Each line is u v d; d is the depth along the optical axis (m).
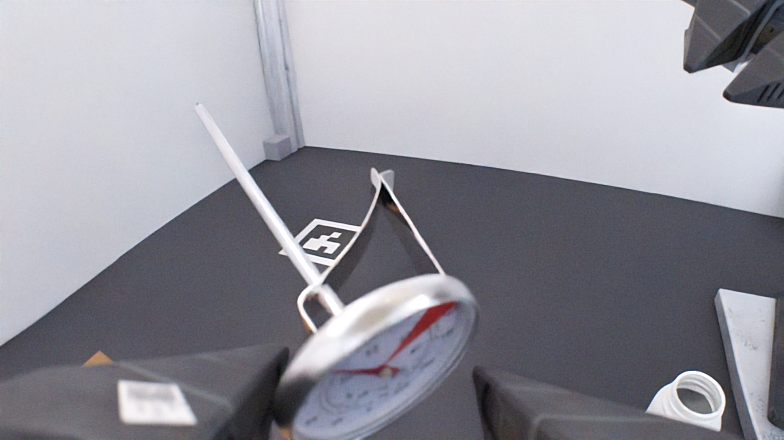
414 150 0.723
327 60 0.702
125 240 0.521
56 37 0.371
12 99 0.345
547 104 0.586
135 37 0.469
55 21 0.366
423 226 0.536
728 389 0.277
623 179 0.589
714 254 0.435
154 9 0.483
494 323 0.384
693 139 0.509
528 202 0.572
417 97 0.670
